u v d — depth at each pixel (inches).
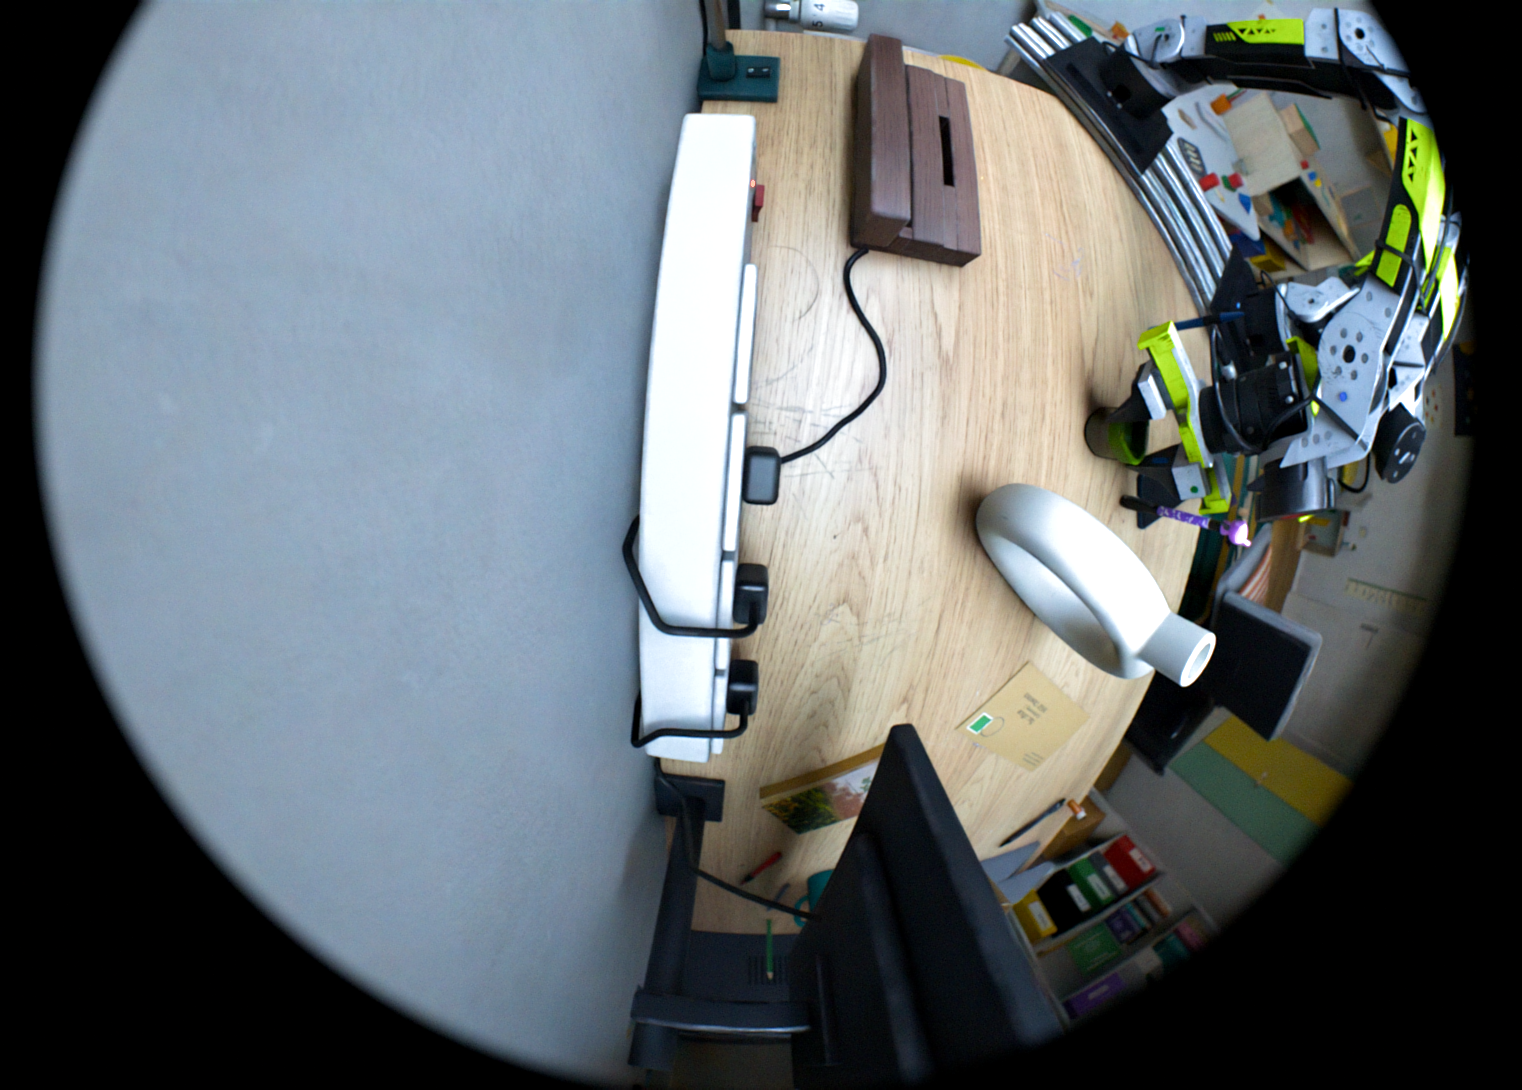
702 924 11.94
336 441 2.50
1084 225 13.50
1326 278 29.27
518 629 5.66
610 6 6.24
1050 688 12.65
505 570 5.50
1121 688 12.63
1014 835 11.98
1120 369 13.27
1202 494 8.09
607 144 8.11
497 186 4.67
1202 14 13.96
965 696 12.82
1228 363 6.69
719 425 9.05
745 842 12.51
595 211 8.21
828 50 13.81
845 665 12.95
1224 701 16.42
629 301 11.40
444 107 3.18
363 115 2.12
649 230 12.49
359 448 2.81
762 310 13.42
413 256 3.38
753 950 10.48
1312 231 24.94
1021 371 13.30
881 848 5.67
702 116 9.33
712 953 9.93
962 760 12.65
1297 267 31.34
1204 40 5.14
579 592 8.50
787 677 12.95
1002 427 13.23
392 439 3.30
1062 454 13.17
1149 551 12.94
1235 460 41.24
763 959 9.46
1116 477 13.11
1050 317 13.36
